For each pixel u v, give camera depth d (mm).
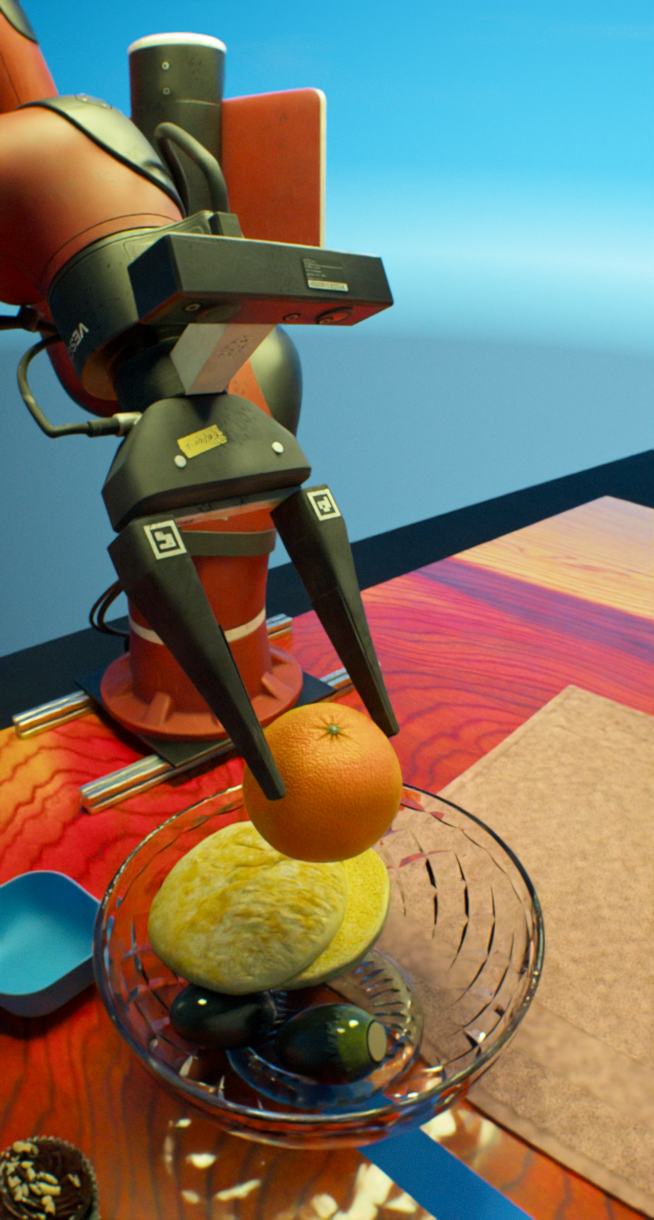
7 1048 438
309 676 828
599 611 1035
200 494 347
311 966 400
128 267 282
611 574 1155
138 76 543
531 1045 443
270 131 563
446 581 1126
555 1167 368
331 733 346
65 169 350
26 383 355
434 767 725
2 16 554
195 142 307
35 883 531
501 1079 421
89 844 623
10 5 555
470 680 871
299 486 403
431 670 892
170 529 330
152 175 367
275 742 348
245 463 363
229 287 279
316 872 432
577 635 971
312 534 388
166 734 715
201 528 678
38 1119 394
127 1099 412
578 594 1086
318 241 585
